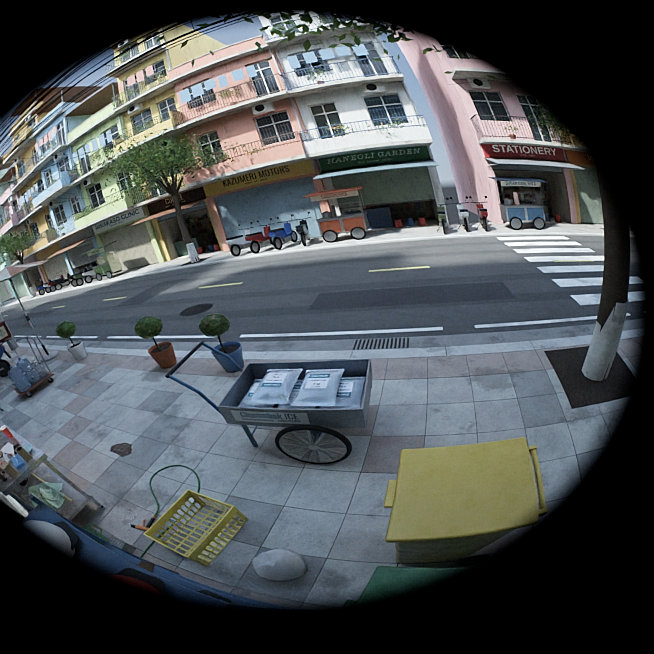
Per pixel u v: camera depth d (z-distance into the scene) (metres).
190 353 2.355
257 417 1.996
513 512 0.586
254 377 2.602
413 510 0.769
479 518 0.630
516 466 0.774
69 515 1.426
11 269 4.300
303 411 1.857
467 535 0.584
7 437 1.630
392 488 0.903
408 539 0.654
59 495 1.618
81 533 0.587
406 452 1.050
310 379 2.112
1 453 1.335
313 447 1.930
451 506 0.729
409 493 0.850
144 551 1.304
